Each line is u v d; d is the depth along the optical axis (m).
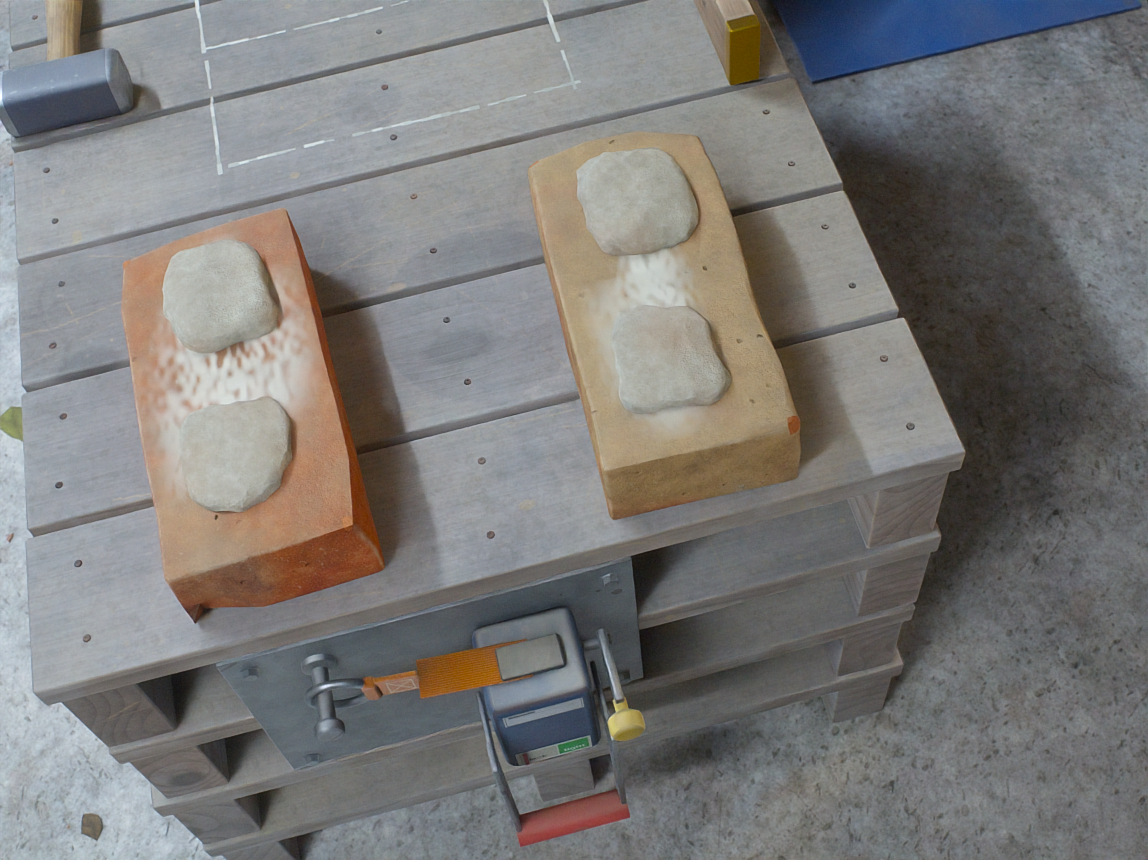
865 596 1.038
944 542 1.341
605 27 1.096
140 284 0.918
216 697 0.955
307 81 1.091
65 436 0.938
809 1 1.716
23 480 1.457
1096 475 1.365
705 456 0.829
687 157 0.937
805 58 1.669
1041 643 1.282
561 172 0.939
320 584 0.856
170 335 0.894
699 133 1.031
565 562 0.870
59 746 1.303
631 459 0.822
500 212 1.007
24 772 1.293
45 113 1.065
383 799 1.140
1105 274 1.485
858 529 0.983
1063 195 1.543
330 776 1.153
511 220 1.003
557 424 0.913
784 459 0.853
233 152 1.058
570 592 0.903
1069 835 1.192
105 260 1.013
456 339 0.953
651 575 0.977
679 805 1.232
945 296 1.486
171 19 1.139
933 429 0.890
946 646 1.288
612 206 0.902
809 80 1.659
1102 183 1.548
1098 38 1.660
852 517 0.988
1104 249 1.502
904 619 1.083
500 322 0.958
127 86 1.082
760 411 0.833
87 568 0.885
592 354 0.861
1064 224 1.523
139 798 1.272
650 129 1.037
